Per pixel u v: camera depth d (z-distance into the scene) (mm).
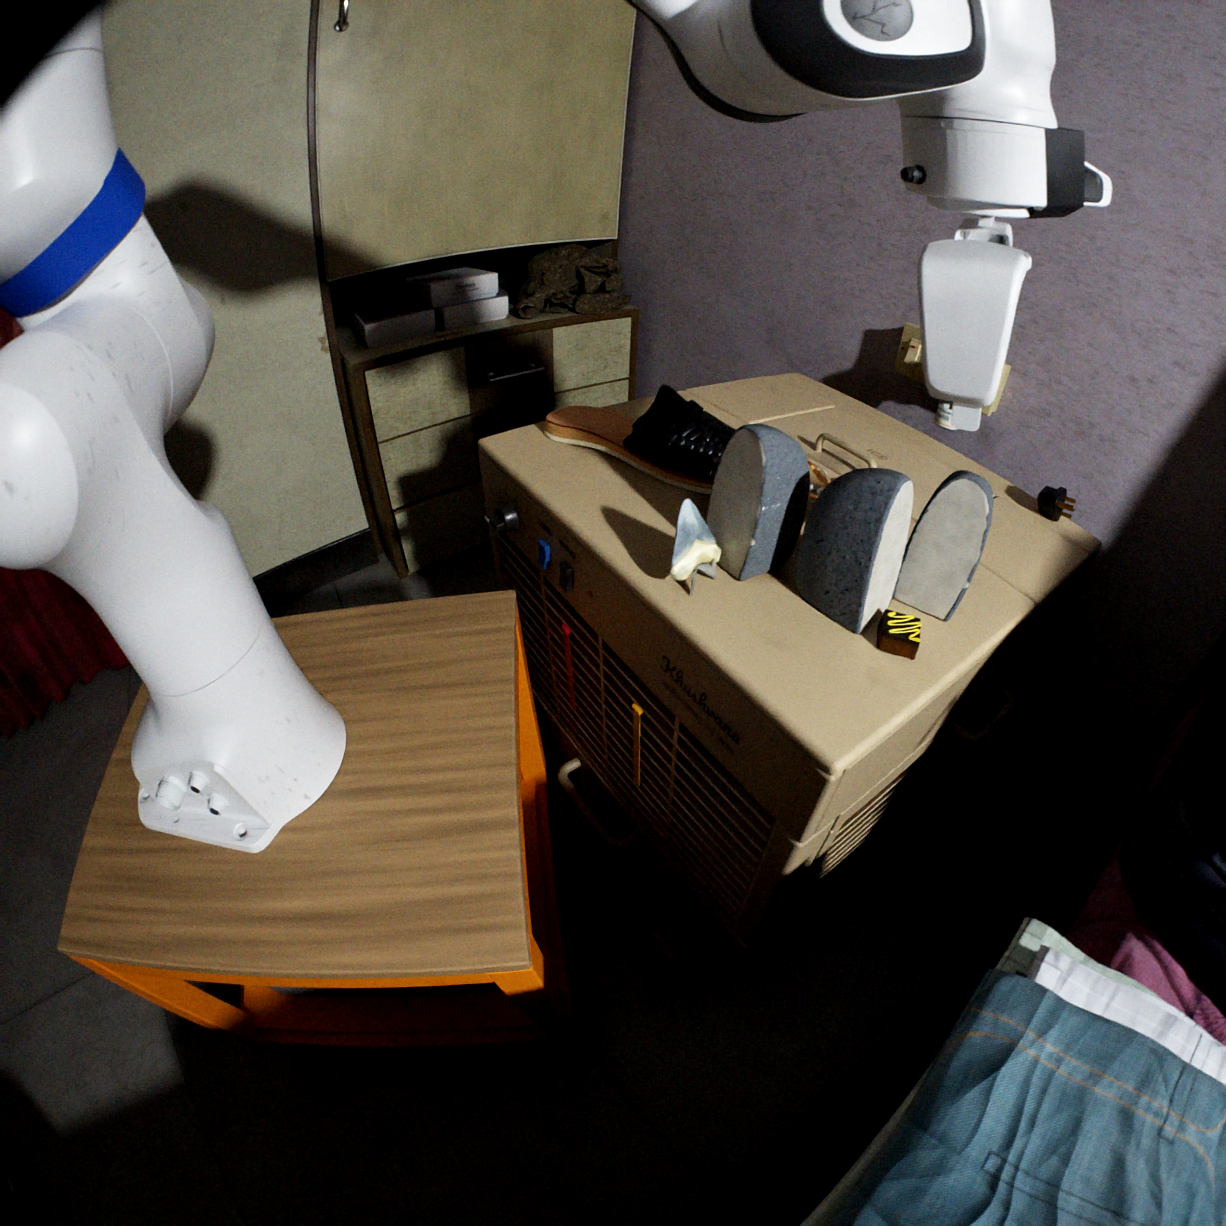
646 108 918
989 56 154
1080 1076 219
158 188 465
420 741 454
